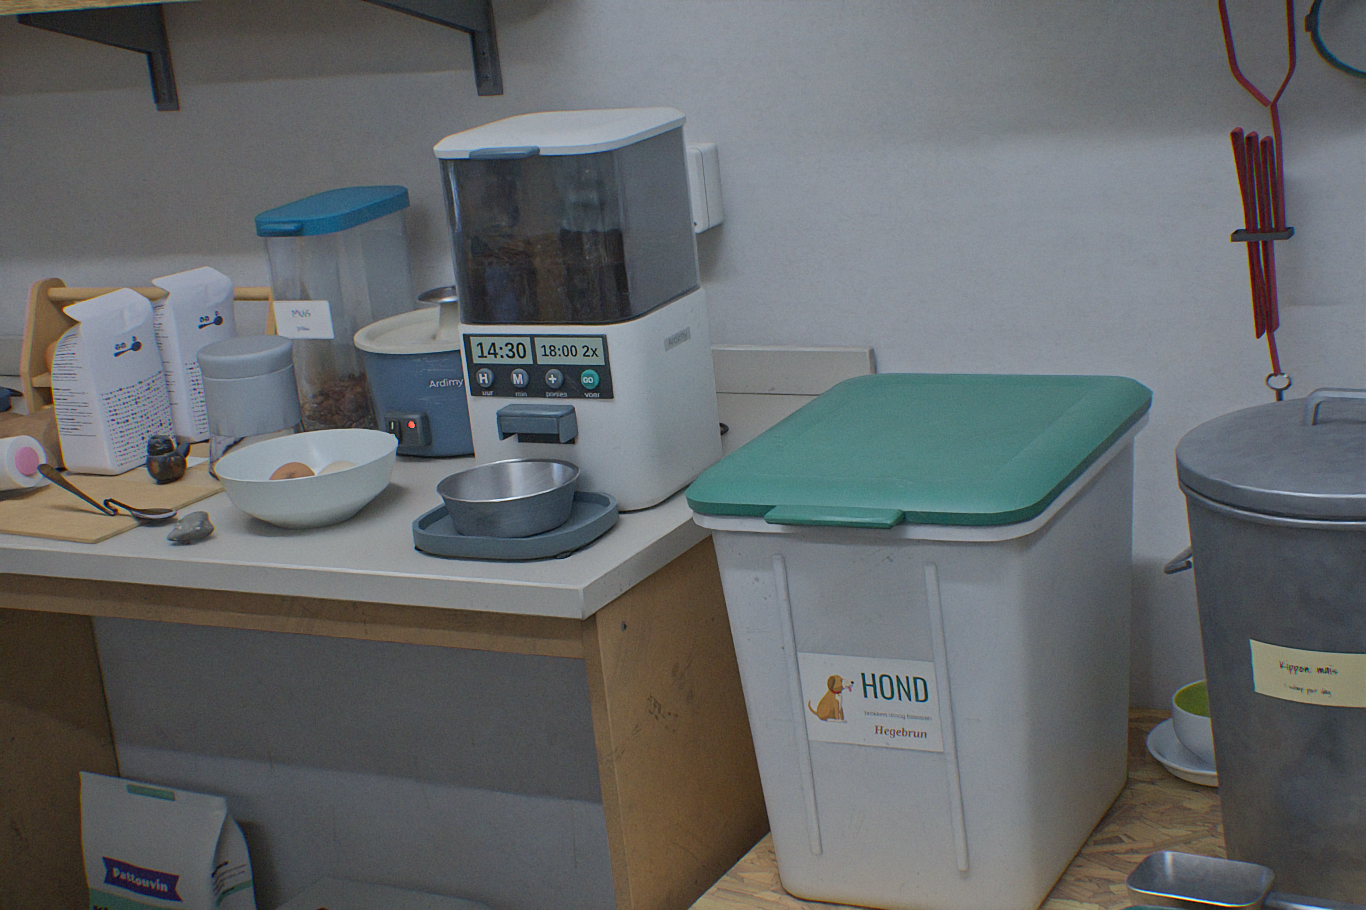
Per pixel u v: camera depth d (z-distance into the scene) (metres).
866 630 1.890
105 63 2.759
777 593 1.913
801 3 2.313
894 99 2.295
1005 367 2.320
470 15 2.455
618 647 1.962
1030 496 1.804
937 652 1.864
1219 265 2.187
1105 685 2.068
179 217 2.772
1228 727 1.915
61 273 2.888
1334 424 1.902
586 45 2.442
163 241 2.794
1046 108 2.223
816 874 1.997
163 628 2.978
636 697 1.991
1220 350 2.210
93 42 2.758
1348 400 1.881
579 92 2.463
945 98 2.269
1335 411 1.942
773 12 2.330
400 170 2.600
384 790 2.877
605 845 2.735
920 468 1.891
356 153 2.622
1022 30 2.213
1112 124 2.197
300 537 2.115
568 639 1.988
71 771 3.010
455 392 2.295
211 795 2.838
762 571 1.915
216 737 2.989
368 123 2.603
